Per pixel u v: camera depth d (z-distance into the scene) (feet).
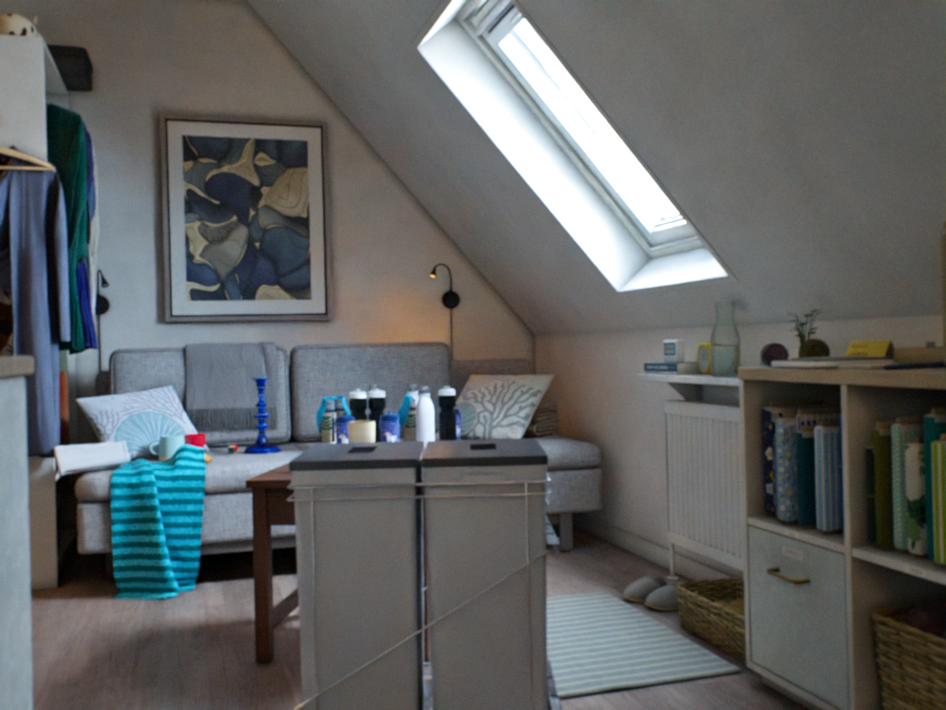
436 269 15.039
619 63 7.899
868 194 6.750
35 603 10.425
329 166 14.527
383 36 11.210
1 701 3.204
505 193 11.923
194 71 13.930
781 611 7.027
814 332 8.218
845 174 6.778
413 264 14.925
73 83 12.966
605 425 12.930
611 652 8.212
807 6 5.896
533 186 11.136
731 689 7.350
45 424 10.755
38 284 10.775
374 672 6.203
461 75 10.871
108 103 13.570
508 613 6.201
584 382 13.582
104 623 9.575
